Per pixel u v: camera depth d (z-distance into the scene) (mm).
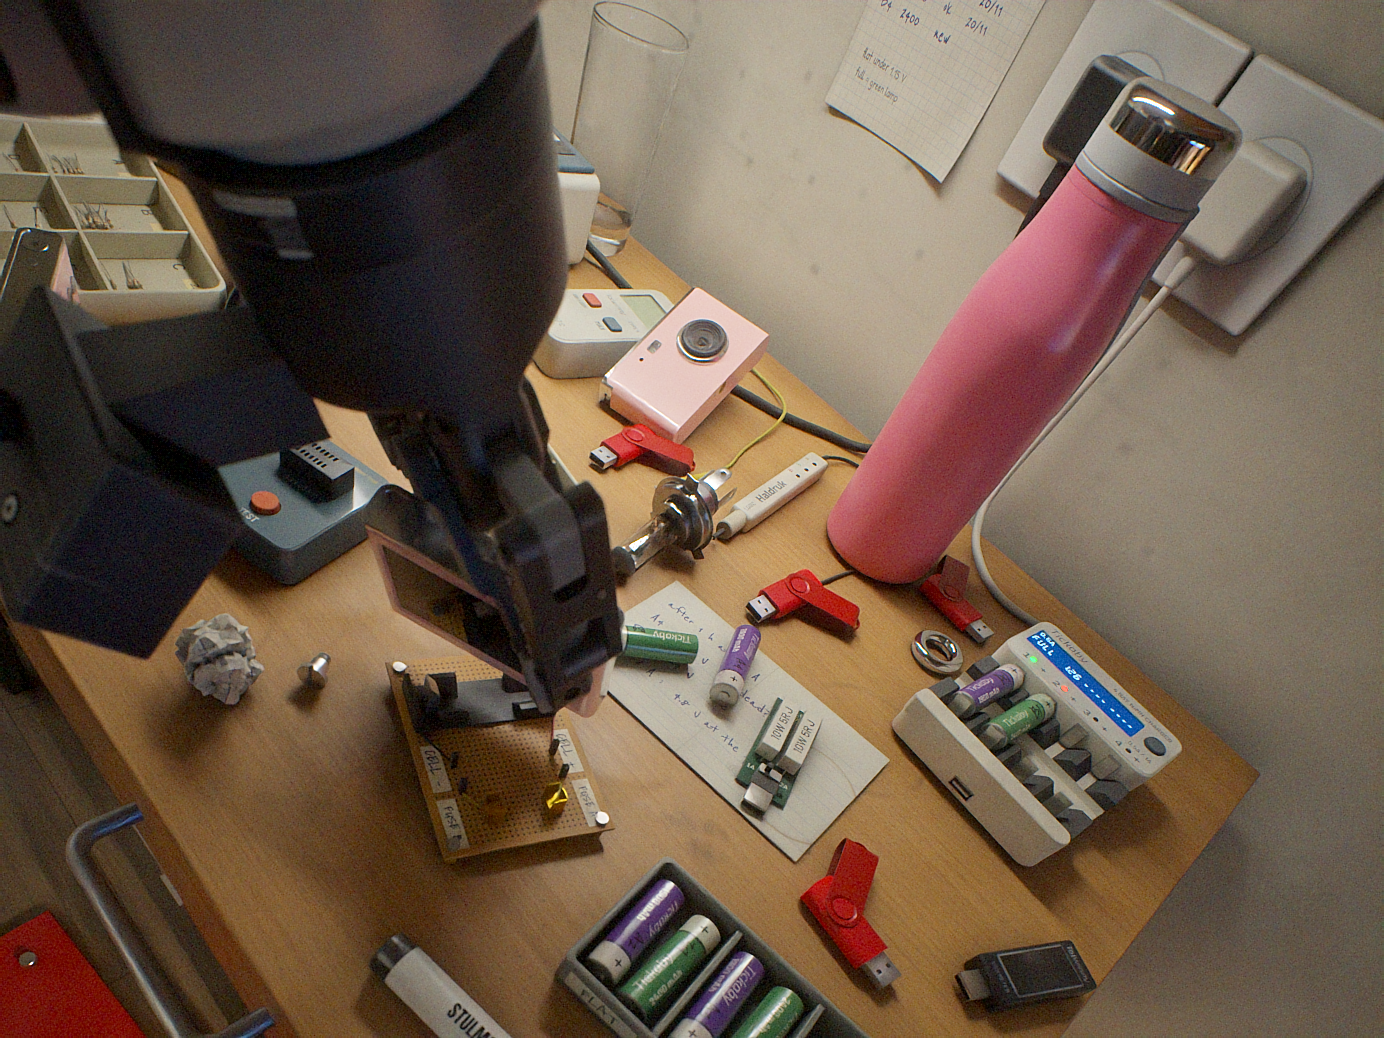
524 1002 290
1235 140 307
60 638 319
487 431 182
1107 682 427
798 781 378
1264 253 394
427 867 308
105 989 958
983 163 469
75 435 158
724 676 383
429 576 282
